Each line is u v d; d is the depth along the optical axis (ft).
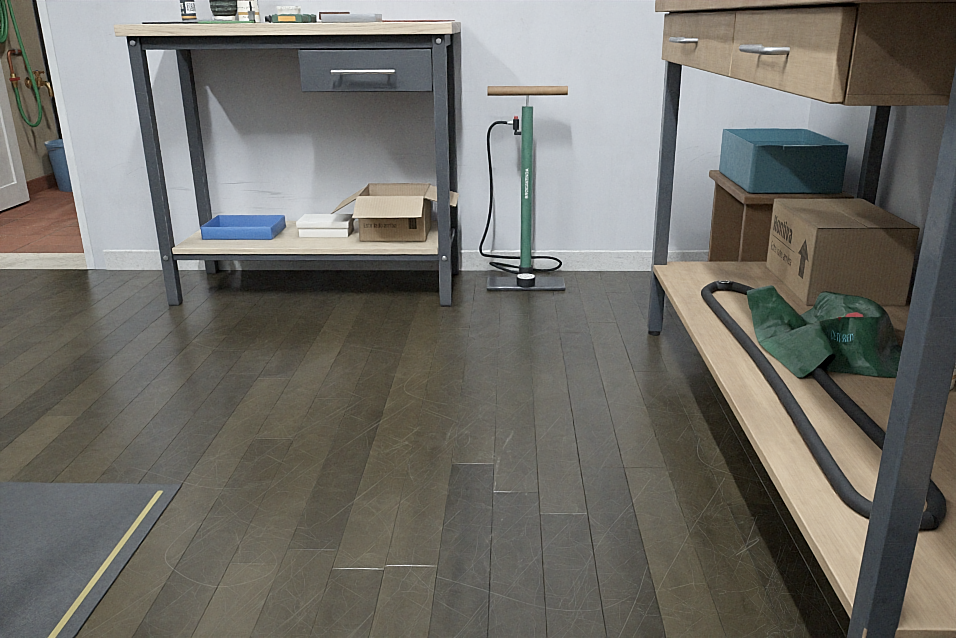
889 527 2.601
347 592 3.912
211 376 6.310
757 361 4.768
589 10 7.970
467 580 3.989
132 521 4.460
